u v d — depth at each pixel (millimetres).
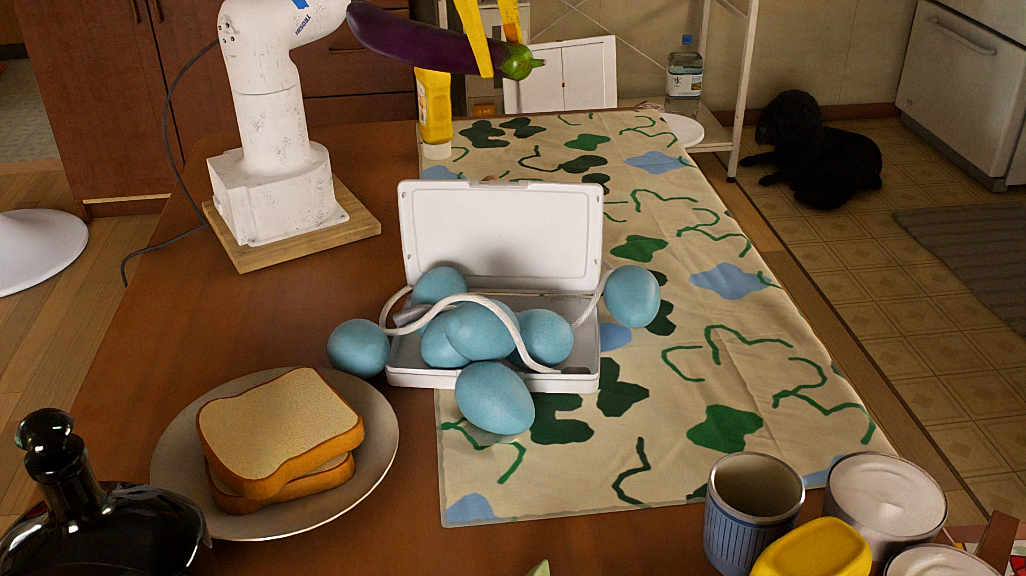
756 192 2660
